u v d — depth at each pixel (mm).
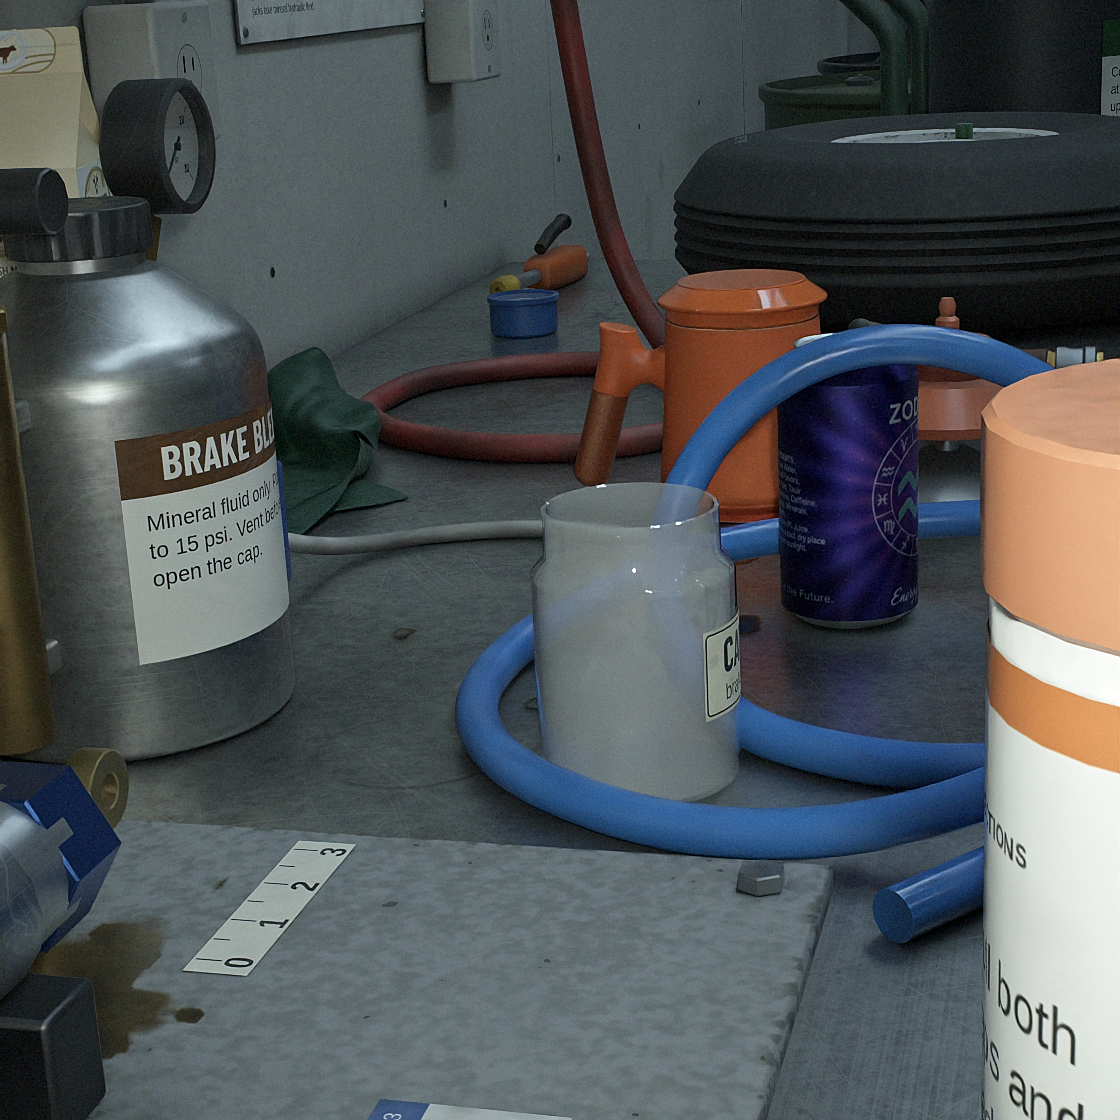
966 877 596
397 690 818
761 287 1006
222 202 1361
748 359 1008
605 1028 535
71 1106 496
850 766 697
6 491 694
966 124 1663
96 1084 508
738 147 1586
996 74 2094
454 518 1075
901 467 843
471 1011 548
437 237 1803
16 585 703
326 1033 540
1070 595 186
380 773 736
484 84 1928
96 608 736
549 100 2155
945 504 919
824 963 580
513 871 631
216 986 569
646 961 570
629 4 2506
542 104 2128
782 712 774
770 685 804
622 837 661
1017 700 197
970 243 1429
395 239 1696
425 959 578
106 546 730
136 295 741
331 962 579
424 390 1392
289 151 1471
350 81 1586
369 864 642
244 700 773
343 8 1555
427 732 773
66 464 720
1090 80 2083
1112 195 1439
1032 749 196
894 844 627
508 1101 503
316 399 1193
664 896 609
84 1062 502
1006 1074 210
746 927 587
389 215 1680
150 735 753
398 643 878
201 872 642
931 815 622
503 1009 548
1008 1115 211
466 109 1876
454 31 1737
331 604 938
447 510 1092
